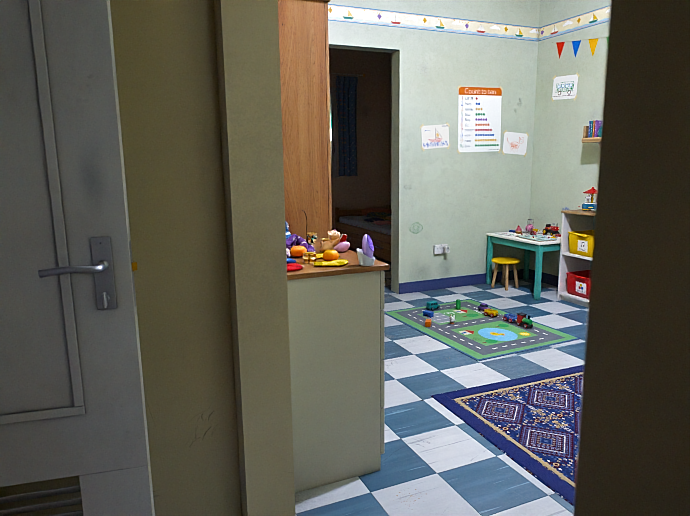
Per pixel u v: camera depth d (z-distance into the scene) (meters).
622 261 0.334
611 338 0.347
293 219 2.758
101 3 1.143
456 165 5.079
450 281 5.254
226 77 1.386
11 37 1.112
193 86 1.451
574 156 4.942
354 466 2.127
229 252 1.528
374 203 8.241
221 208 1.534
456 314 4.343
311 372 1.982
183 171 1.476
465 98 4.999
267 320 1.540
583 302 4.551
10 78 1.124
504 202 5.383
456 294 5.003
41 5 1.115
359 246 7.281
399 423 2.568
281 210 1.504
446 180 5.061
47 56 1.134
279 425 1.610
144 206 1.449
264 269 1.512
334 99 7.772
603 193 0.343
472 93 5.021
